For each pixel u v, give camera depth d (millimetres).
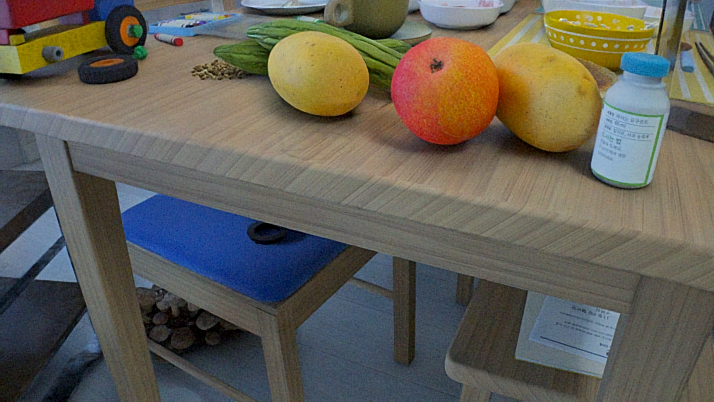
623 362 374
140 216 859
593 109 317
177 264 784
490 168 336
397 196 323
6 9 463
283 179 356
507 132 392
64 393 1048
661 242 264
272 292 704
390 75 438
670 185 317
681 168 340
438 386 1125
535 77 323
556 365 582
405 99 333
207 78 521
